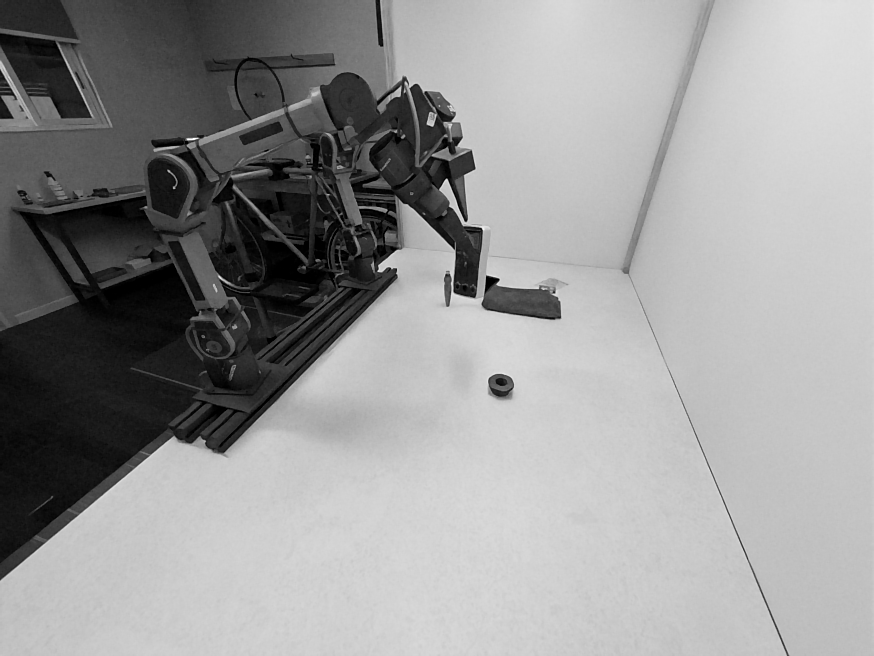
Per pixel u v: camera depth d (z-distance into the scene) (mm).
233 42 3260
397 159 482
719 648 389
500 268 1342
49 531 503
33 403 1858
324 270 1883
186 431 617
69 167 2673
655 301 969
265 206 3940
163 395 1909
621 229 1256
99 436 1668
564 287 1195
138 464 598
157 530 501
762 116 597
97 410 1814
